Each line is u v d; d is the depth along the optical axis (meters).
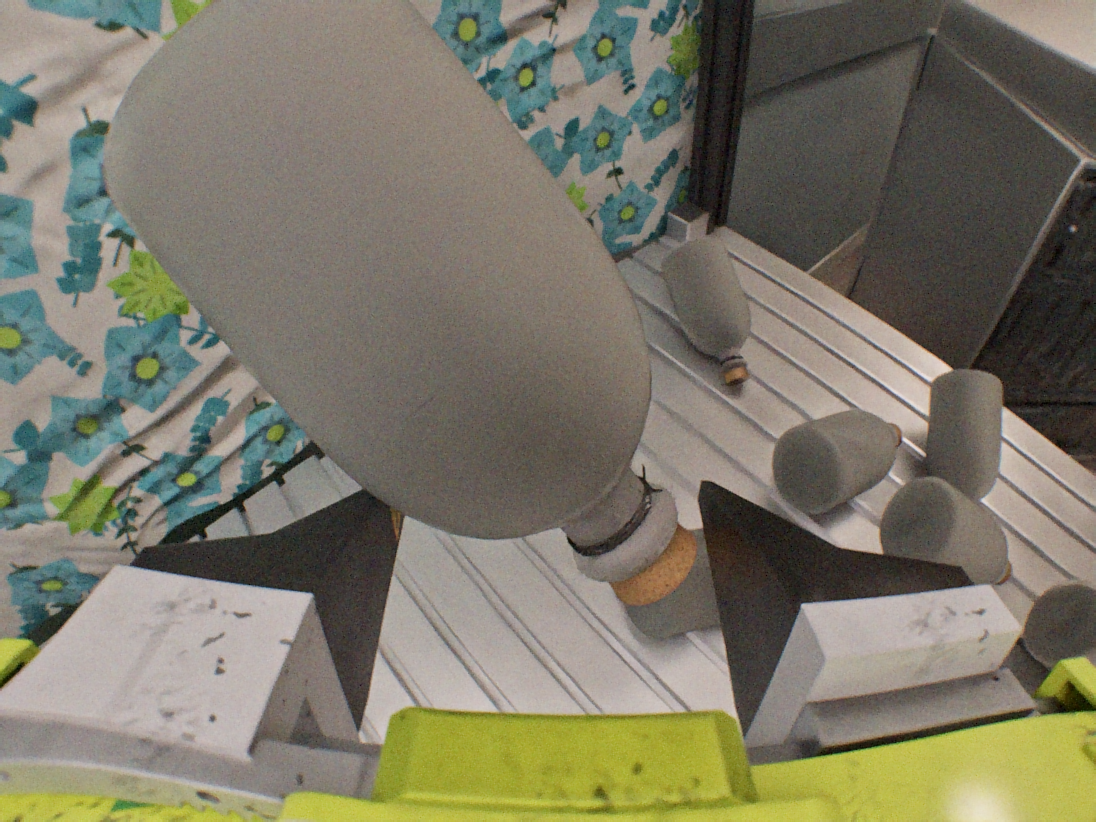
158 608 0.071
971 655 0.073
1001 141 0.830
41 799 0.053
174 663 0.063
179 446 0.441
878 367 0.573
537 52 0.460
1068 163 0.677
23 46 0.229
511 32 0.430
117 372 0.364
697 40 0.563
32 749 0.050
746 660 0.100
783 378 0.571
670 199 0.693
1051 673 0.077
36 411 0.338
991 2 0.885
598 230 0.663
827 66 1.062
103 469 0.406
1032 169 0.758
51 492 0.370
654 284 0.668
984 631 0.072
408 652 0.422
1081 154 0.657
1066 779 0.060
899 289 1.300
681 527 0.141
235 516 0.503
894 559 0.095
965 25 0.895
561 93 0.505
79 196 0.283
